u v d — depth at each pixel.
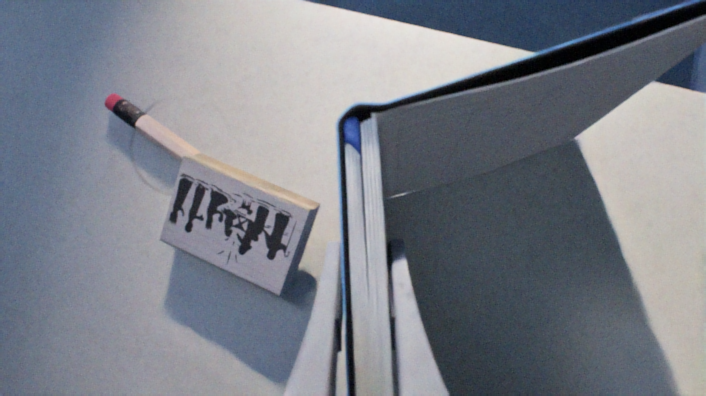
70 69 0.349
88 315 0.327
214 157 0.334
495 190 0.319
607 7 1.088
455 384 0.307
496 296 0.311
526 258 0.313
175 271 0.326
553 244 0.313
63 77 0.348
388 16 1.117
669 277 0.306
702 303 0.303
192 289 0.324
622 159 0.317
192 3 0.349
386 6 1.121
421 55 0.333
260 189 0.291
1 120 0.348
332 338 0.123
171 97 0.341
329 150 0.330
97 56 0.349
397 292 0.134
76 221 0.335
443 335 0.311
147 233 0.331
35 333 0.328
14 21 0.356
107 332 0.324
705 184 0.311
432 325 0.312
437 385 0.109
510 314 0.310
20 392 0.323
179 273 0.326
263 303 0.320
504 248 0.315
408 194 0.323
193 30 0.346
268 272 0.297
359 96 0.333
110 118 0.342
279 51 0.340
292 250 0.292
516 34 1.094
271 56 0.340
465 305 0.312
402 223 0.321
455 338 0.310
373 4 1.123
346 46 0.337
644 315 0.304
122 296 0.327
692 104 0.318
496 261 0.314
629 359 0.302
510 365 0.306
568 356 0.304
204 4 0.348
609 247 0.311
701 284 0.304
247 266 0.300
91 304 0.327
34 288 0.331
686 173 0.313
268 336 0.318
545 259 0.312
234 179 0.294
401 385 0.110
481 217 0.318
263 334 0.318
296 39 0.340
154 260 0.328
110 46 0.349
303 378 0.112
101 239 0.332
